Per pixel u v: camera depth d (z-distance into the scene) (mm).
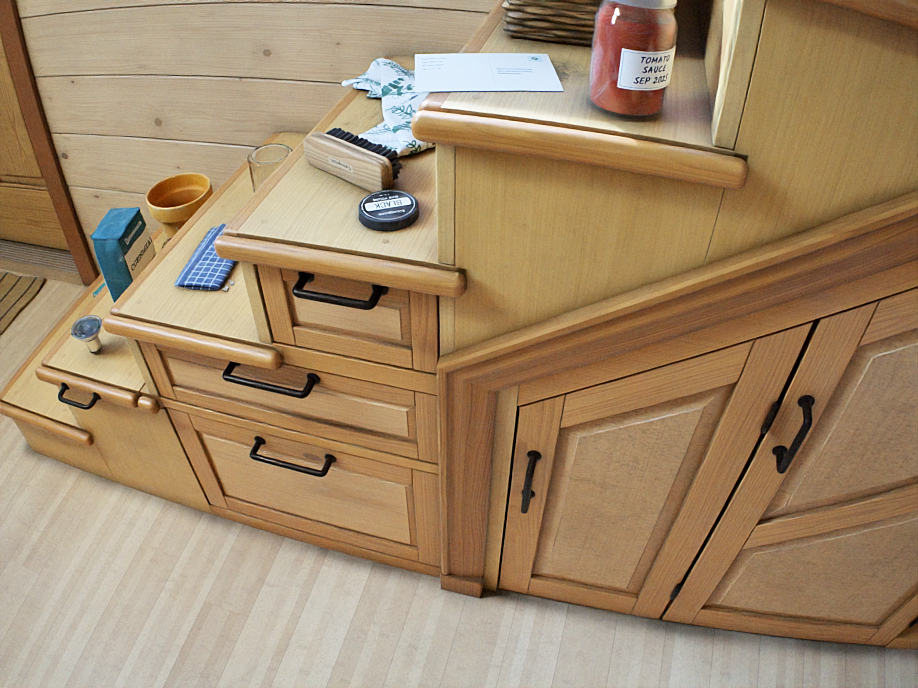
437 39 1197
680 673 1135
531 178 666
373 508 1179
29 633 1142
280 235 810
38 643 1129
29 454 1473
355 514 1211
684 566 1060
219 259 1069
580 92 668
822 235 597
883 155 541
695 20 873
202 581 1268
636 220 665
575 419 887
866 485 833
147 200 1334
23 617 1166
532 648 1184
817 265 619
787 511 919
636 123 620
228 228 824
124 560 1290
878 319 659
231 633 1191
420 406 950
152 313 992
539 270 739
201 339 954
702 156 582
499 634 1205
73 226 1772
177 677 1117
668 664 1149
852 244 594
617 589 1178
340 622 1219
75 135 1567
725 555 1013
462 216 718
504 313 793
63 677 1085
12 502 1369
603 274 720
